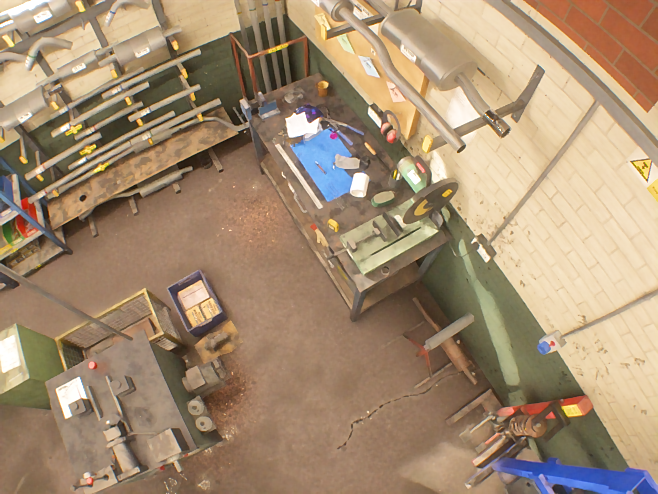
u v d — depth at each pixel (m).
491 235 2.116
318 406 2.915
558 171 1.462
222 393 2.938
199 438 2.259
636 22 0.865
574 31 1.064
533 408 2.256
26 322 3.097
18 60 1.995
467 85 1.401
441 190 2.058
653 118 0.965
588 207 1.394
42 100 2.147
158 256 3.392
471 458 2.743
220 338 2.995
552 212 1.602
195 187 3.682
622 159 1.146
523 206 1.764
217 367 2.644
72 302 3.196
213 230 3.501
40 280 3.270
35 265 3.203
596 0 0.934
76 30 2.211
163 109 3.262
